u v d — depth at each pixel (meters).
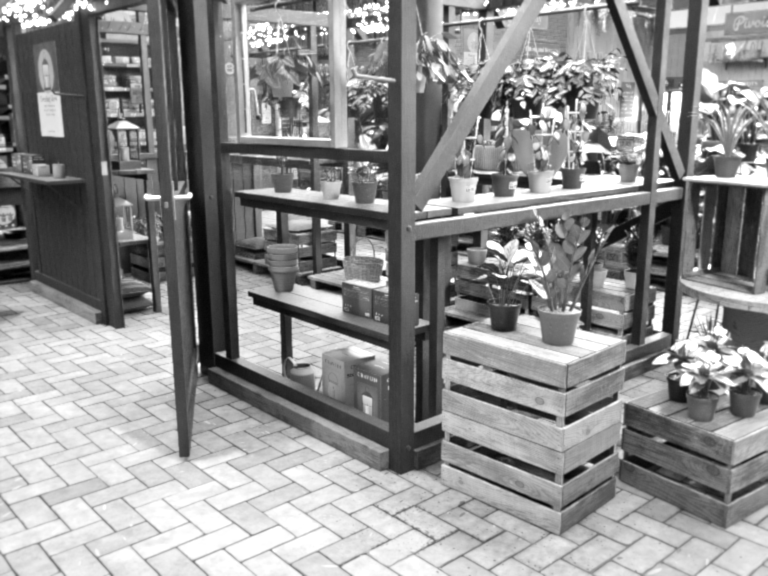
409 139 2.569
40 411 3.459
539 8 2.919
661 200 3.784
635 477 2.720
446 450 2.714
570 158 3.522
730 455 2.404
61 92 4.834
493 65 2.804
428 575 2.220
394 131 2.564
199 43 3.469
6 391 3.711
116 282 4.713
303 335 4.619
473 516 2.543
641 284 3.817
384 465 2.864
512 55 2.862
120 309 4.760
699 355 2.773
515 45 2.863
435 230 2.747
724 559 2.294
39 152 5.326
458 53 12.485
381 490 2.723
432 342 2.996
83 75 4.483
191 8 3.434
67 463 2.943
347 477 2.819
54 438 3.178
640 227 3.772
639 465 2.835
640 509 2.583
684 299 5.451
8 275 6.337
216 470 2.879
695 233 3.539
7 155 8.174
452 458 2.699
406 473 2.848
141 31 6.049
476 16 12.597
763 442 2.495
